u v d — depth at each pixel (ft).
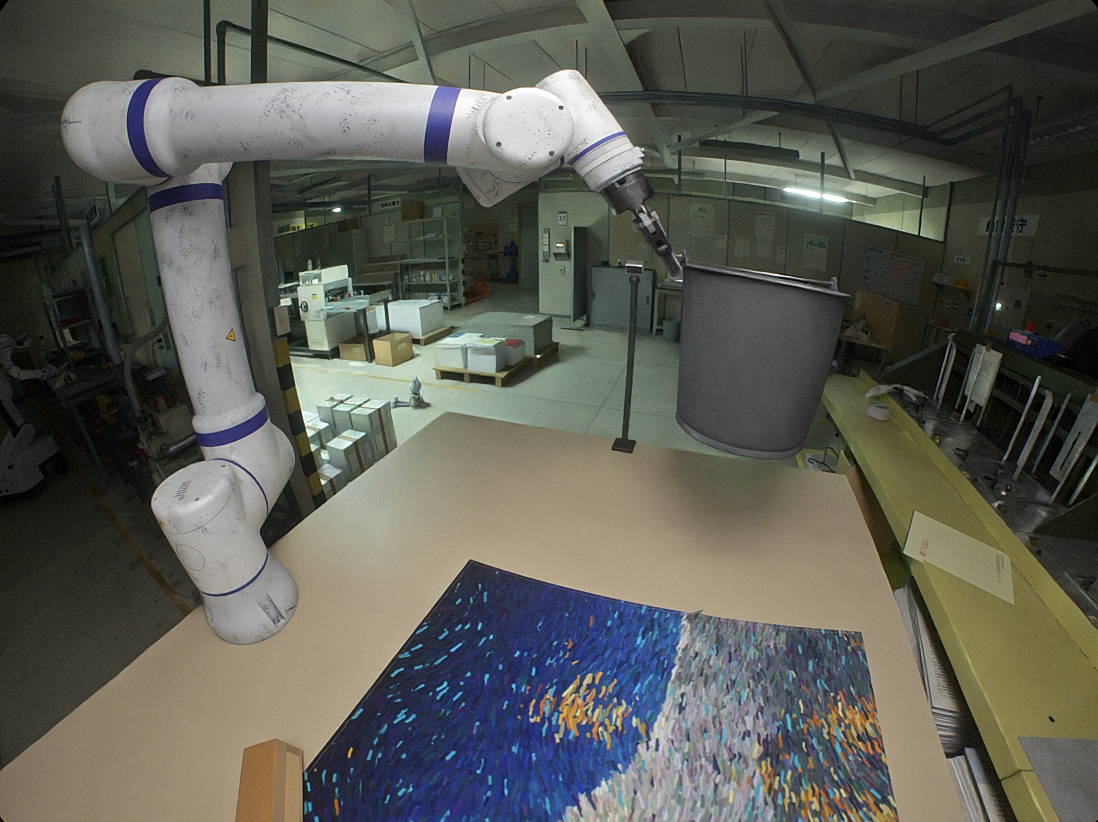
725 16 4.801
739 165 20.660
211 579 1.519
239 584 1.632
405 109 1.095
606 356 15.574
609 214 18.743
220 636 1.635
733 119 11.135
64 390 5.988
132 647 3.432
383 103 1.070
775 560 2.381
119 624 3.677
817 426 10.144
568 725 1.490
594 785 1.212
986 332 4.720
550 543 2.673
